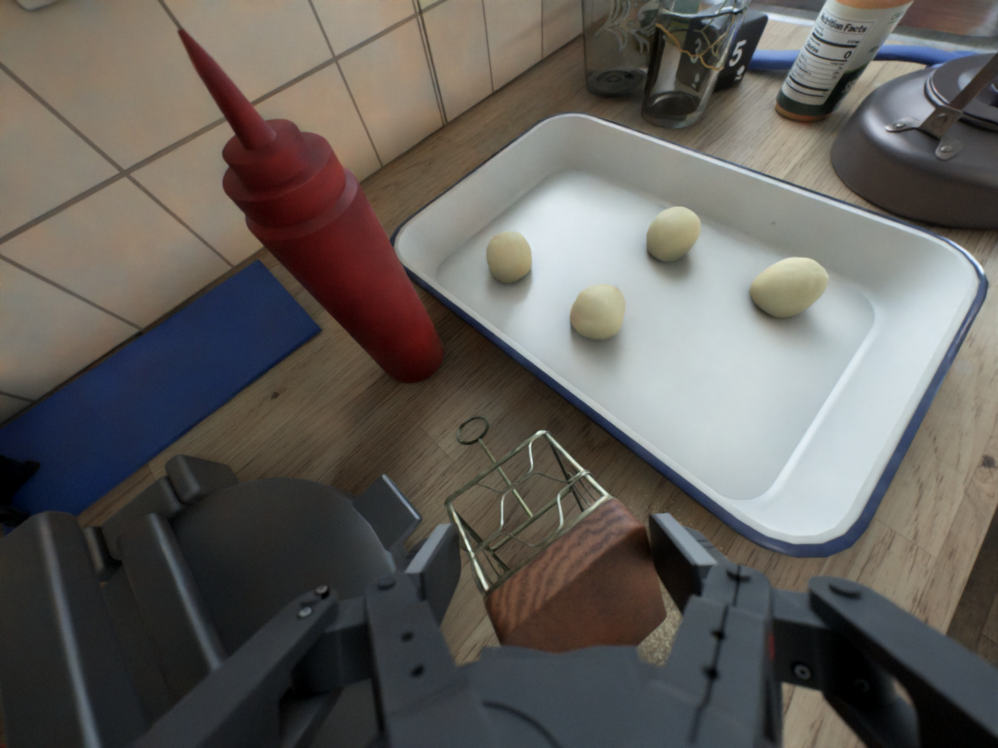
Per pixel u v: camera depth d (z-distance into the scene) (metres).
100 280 0.300
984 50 0.385
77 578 0.141
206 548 0.193
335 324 0.318
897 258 0.246
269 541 0.191
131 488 0.266
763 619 0.059
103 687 0.121
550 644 0.115
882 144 0.286
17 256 0.259
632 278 0.300
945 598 0.181
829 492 0.182
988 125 0.252
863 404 0.209
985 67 0.237
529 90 0.468
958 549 0.190
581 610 0.114
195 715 0.056
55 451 0.285
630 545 0.110
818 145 0.351
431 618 0.068
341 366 0.295
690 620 0.061
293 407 0.282
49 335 0.297
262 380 0.298
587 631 0.126
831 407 0.228
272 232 0.143
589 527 0.111
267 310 0.331
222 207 0.331
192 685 0.156
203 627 0.168
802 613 0.073
